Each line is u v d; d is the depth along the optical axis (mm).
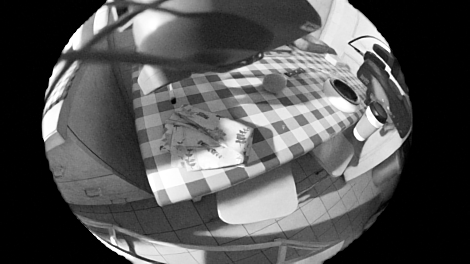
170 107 348
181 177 257
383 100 188
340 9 560
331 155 687
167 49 86
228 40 89
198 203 877
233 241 728
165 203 226
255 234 773
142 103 344
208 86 407
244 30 89
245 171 282
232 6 72
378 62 161
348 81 621
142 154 274
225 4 69
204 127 302
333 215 858
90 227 451
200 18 70
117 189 467
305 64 603
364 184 1049
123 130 642
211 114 336
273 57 580
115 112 572
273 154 311
